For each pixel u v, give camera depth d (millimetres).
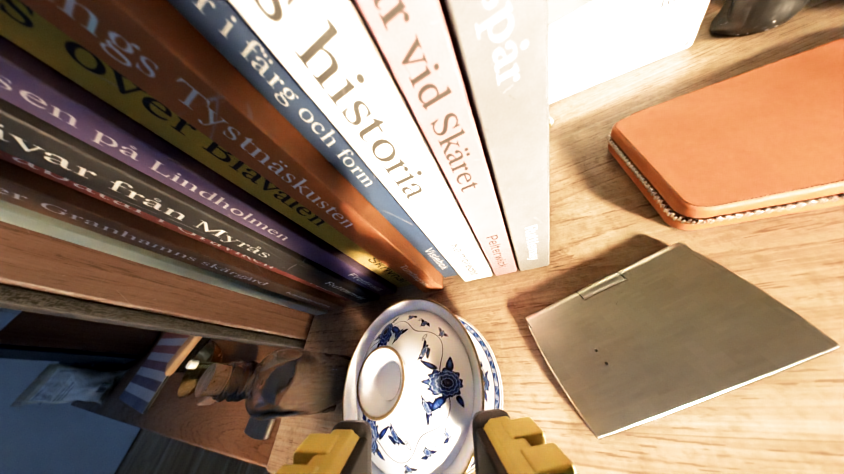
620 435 92
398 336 104
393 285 199
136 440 1529
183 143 80
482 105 61
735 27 164
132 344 696
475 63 53
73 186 94
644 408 88
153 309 177
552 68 212
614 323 107
